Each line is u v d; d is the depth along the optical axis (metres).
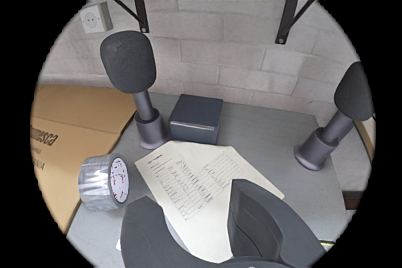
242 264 0.054
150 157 0.367
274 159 0.369
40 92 0.551
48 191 0.281
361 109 0.206
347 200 0.819
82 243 0.234
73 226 0.252
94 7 0.356
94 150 0.362
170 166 0.352
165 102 0.511
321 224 0.265
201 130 0.354
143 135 0.362
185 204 0.297
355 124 0.380
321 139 0.309
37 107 0.480
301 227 0.070
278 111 0.490
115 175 0.311
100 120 0.433
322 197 0.303
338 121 0.268
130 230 0.072
